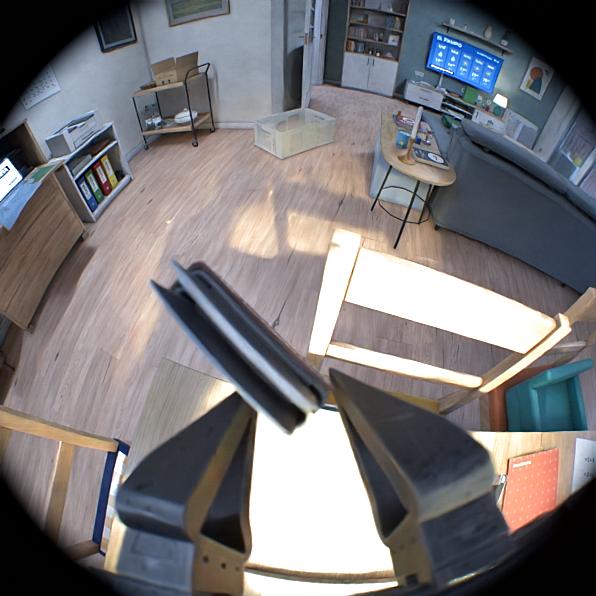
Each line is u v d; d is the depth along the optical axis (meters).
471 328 0.321
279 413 0.055
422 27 2.038
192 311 0.071
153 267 1.370
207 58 1.562
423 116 1.916
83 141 1.136
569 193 0.845
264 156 1.951
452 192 1.259
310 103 2.758
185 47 1.431
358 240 0.289
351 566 0.214
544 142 2.516
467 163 1.062
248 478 0.077
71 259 1.410
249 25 1.246
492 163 0.985
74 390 0.972
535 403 0.447
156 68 1.358
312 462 0.302
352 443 0.085
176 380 0.349
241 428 0.081
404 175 1.476
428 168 1.075
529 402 0.462
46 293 1.259
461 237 1.576
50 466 0.719
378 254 0.293
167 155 2.043
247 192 1.694
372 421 0.064
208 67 1.577
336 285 0.334
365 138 2.223
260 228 1.520
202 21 1.189
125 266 1.373
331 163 1.916
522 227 1.204
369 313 1.264
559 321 0.247
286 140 1.798
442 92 2.737
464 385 0.453
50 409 0.886
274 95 1.964
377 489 0.066
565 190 0.841
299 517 0.260
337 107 2.713
